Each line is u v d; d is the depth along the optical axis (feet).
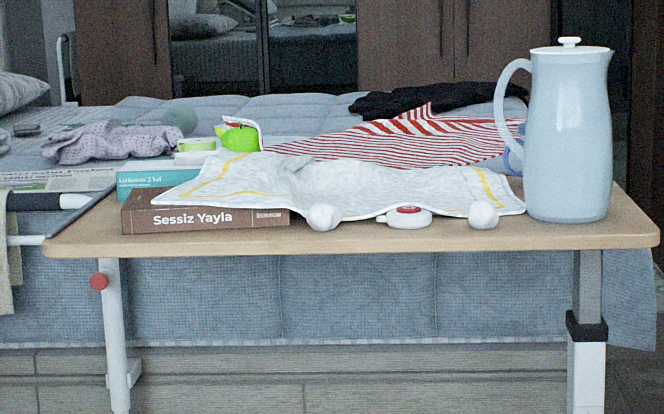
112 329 5.895
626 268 5.820
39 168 7.416
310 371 6.197
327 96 10.841
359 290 6.024
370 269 5.988
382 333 6.073
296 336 6.110
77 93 16.858
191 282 6.080
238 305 6.087
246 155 5.365
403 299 6.003
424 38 15.704
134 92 16.149
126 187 5.143
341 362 6.164
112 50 16.025
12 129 9.559
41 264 6.112
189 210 4.523
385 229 4.457
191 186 4.859
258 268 6.047
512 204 4.765
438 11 15.604
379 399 6.202
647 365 10.123
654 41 13.276
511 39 15.631
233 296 6.080
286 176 5.050
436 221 4.564
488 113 9.164
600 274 4.852
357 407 6.221
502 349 6.108
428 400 6.184
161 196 4.665
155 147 7.426
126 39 15.975
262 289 6.072
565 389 6.118
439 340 6.135
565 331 6.004
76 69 16.834
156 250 4.377
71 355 6.266
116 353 5.928
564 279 5.944
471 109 9.512
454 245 4.296
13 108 10.209
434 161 6.887
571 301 5.969
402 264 5.967
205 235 4.463
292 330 6.109
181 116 8.331
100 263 5.824
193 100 10.893
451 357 6.117
